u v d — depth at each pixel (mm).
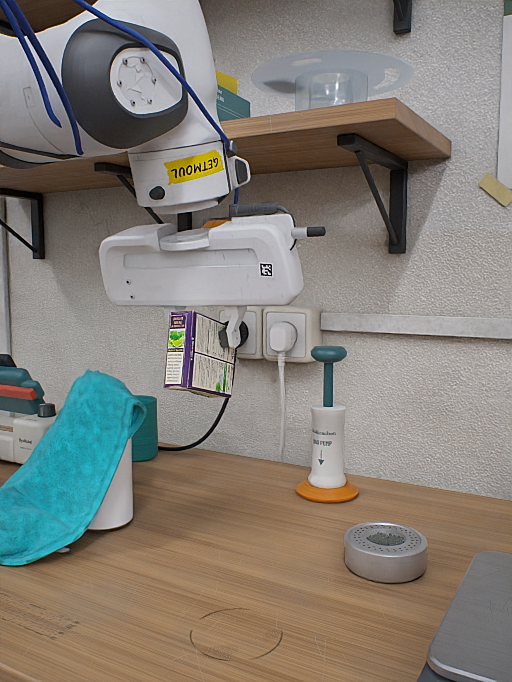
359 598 569
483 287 847
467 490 883
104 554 659
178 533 711
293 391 1005
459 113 841
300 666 471
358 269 932
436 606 556
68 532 648
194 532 714
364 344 938
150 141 523
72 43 426
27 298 1291
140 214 1125
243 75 997
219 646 496
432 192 868
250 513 770
